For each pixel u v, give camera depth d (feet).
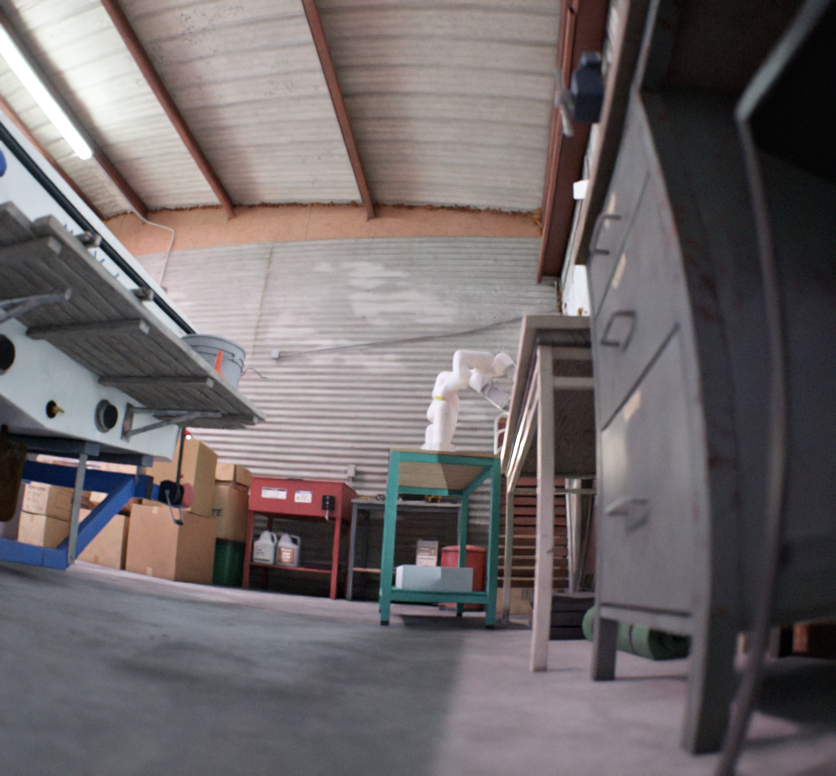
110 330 4.340
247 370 17.082
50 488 12.267
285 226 18.791
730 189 1.962
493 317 16.762
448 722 2.044
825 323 1.733
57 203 4.800
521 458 6.321
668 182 1.987
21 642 1.997
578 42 8.601
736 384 1.707
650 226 2.232
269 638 4.329
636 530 2.426
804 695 1.731
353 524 13.454
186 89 13.656
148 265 18.988
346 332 17.141
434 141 15.417
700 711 1.374
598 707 2.227
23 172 4.156
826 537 0.944
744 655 3.152
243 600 8.736
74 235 3.297
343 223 18.538
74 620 3.107
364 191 17.031
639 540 2.360
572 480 14.131
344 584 14.376
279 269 18.179
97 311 4.165
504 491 10.492
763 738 1.334
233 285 18.182
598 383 3.487
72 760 0.957
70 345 4.899
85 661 2.071
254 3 10.659
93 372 5.656
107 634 2.941
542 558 3.658
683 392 1.883
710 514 1.578
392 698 2.479
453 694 2.645
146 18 10.837
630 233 2.585
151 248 19.323
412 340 16.845
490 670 3.478
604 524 3.124
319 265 18.063
